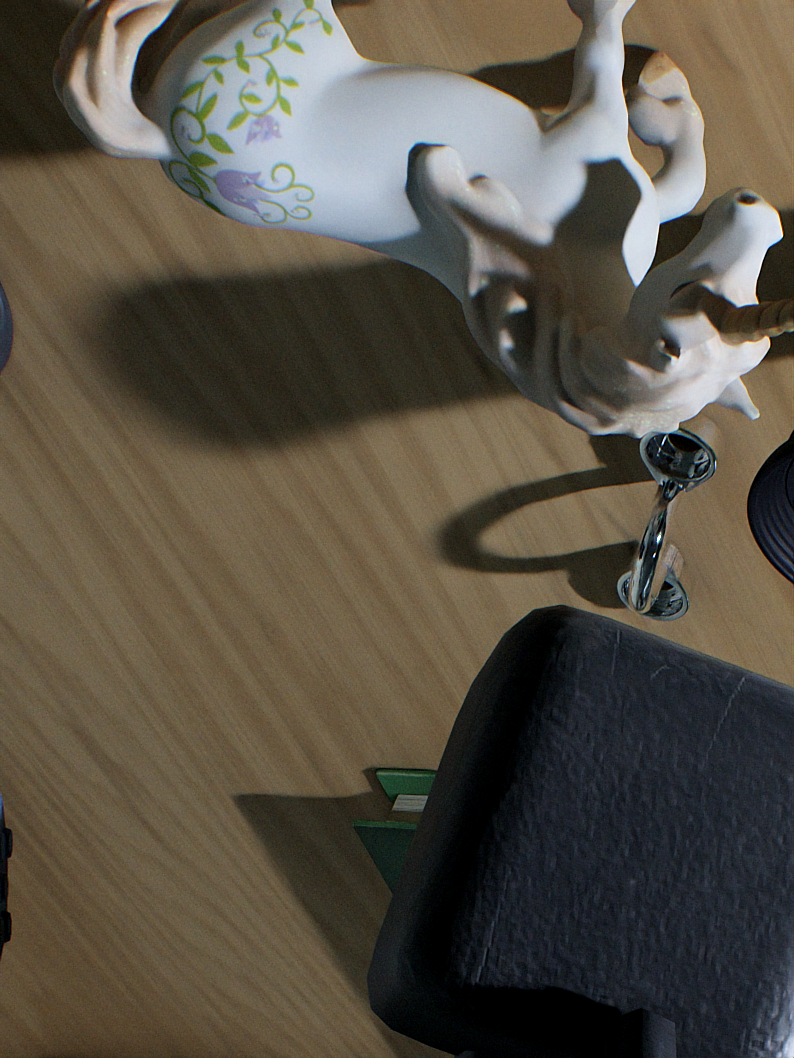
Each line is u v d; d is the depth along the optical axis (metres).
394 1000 0.136
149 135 0.447
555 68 0.503
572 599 0.628
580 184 0.441
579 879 0.129
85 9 0.452
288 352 0.590
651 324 0.421
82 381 0.619
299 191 0.445
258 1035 0.838
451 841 0.129
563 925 0.129
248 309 0.583
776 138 0.501
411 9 0.501
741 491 0.582
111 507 0.653
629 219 0.445
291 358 0.591
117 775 0.747
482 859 0.129
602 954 0.129
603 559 0.614
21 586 0.690
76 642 0.702
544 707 0.129
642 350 0.422
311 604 0.660
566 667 0.130
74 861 0.790
